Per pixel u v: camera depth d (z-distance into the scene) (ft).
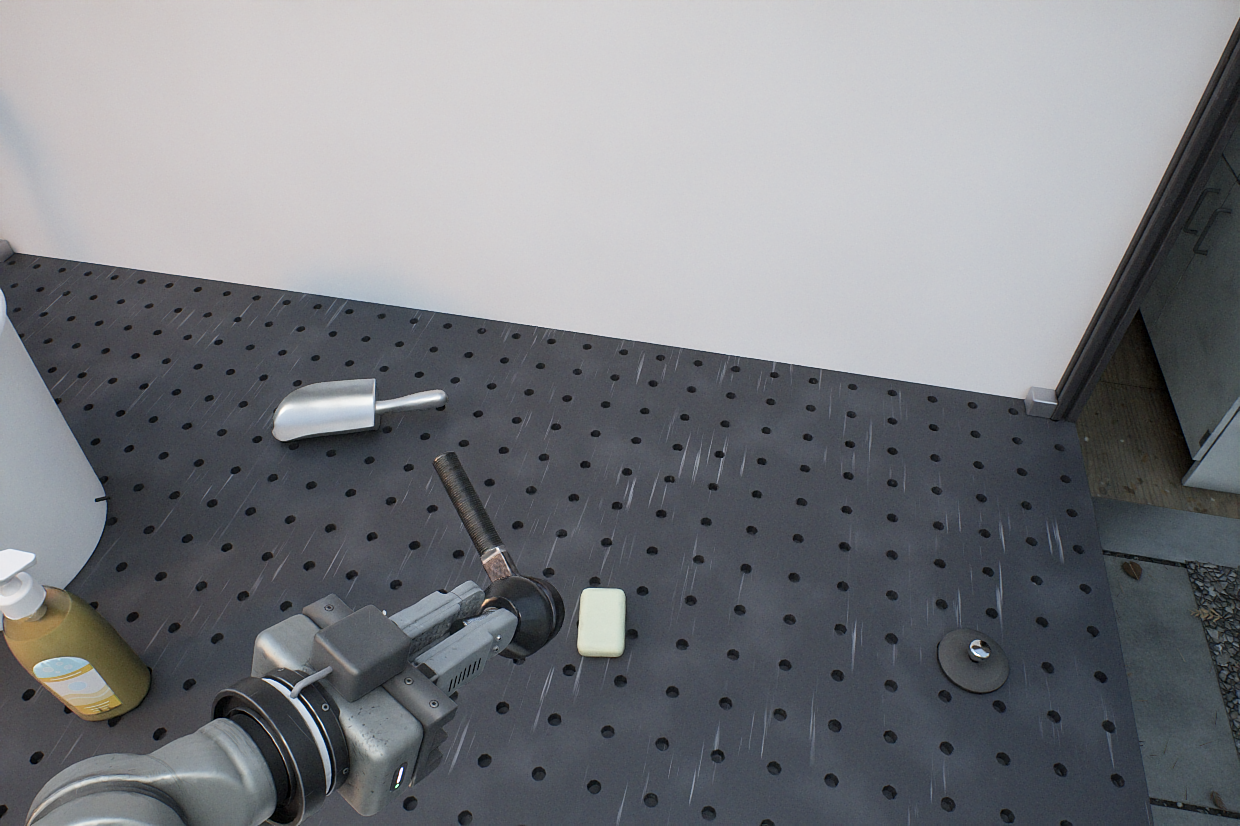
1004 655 2.547
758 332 3.454
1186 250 6.696
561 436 3.251
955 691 2.491
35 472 2.524
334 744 1.173
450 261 3.566
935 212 2.882
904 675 2.531
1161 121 2.477
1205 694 5.126
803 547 2.873
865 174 2.844
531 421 3.309
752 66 2.668
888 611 2.691
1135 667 5.272
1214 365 6.023
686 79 2.751
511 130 3.042
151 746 2.379
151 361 3.583
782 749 2.374
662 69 2.746
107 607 2.711
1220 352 5.965
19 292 3.956
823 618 2.676
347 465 3.152
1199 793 4.690
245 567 2.826
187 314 3.813
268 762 1.124
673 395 3.408
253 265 3.861
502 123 3.029
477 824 2.233
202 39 3.051
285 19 2.919
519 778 2.322
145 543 2.896
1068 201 2.735
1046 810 2.236
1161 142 2.521
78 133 3.521
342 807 2.263
